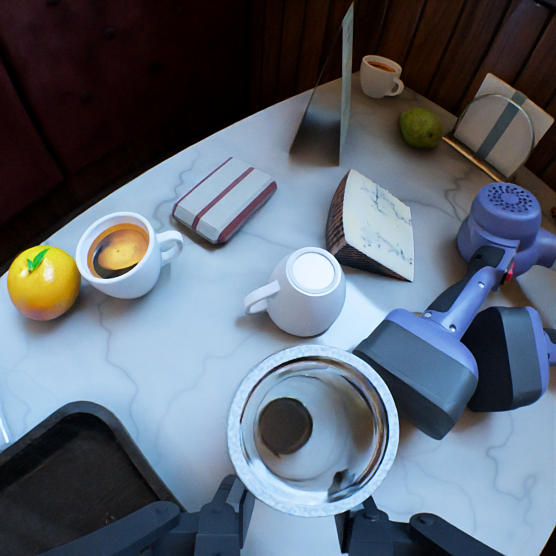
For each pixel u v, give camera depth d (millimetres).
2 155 390
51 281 198
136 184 313
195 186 287
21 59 311
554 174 393
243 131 369
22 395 195
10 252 571
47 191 519
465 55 385
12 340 215
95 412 175
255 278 269
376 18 444
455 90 441
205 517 79
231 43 605
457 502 185
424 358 169
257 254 281
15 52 295
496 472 196
